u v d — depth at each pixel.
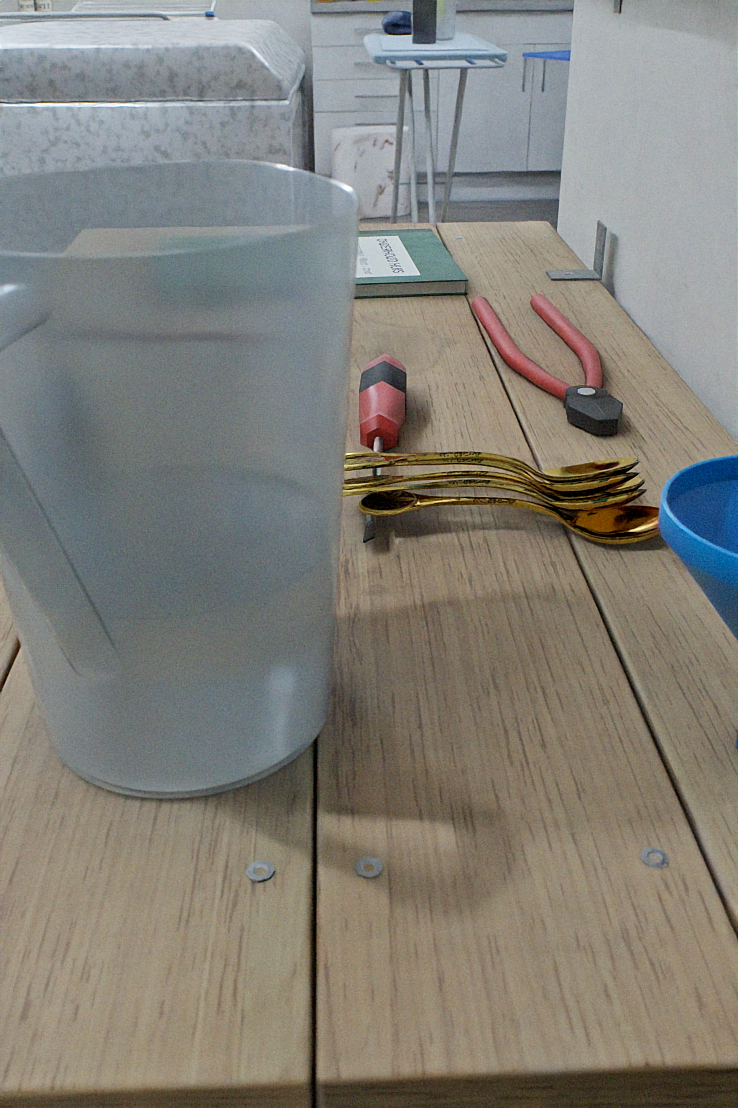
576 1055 0.248
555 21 5.034
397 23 3.577
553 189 5.465
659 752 0.347
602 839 0.308
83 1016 0.258
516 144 5.291
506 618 0.411
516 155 5.316
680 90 0.665
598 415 0.562
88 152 1.906
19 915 0.285
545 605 0.419
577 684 0.374
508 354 0.652
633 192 0.772
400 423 0.565
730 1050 0.249
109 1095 0.243
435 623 0.408
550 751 0.342
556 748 0.344
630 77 0.772
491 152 5.305
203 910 0.286
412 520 0.482
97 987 0.265
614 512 0.478
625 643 0.395
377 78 5.123
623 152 0.795
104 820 0.317
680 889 0.292
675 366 0.688
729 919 0.288
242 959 0.272
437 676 0.378
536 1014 0.258
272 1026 0.255
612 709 0.361
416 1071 0.245
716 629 0.403
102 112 1.874
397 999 0.262
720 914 0.284
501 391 0.623
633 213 0.774
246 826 0.314
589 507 0.455
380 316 0.754
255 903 0.288
